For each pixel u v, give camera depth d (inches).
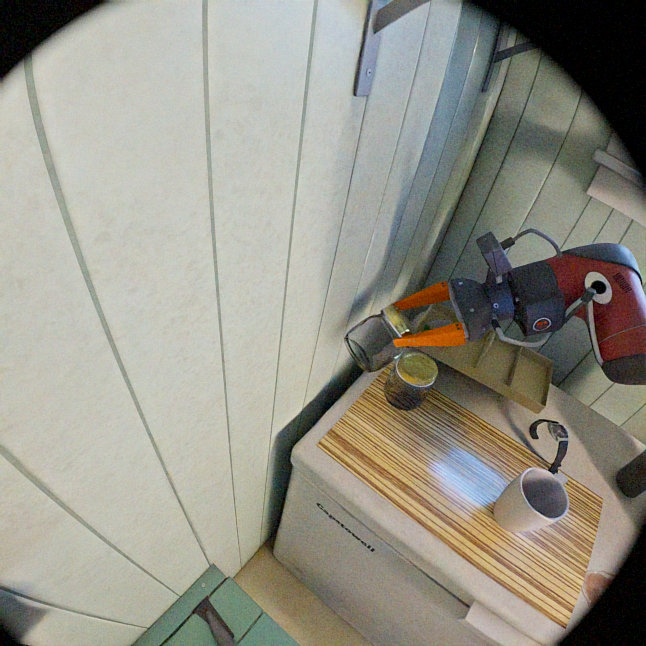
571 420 27.07
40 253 6.41
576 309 15.84
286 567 45.49
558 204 25.25
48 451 9.18
